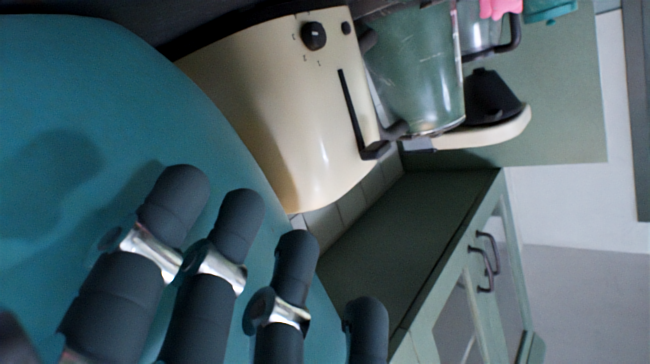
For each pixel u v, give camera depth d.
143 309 0.074
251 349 0.102
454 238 0.841
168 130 0.153
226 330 0.095
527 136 1.018
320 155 0.324
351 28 0.367
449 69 0.514
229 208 0.116
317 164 0.324
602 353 1.672
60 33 0.143
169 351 0.082
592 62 0.862
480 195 0.988
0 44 0.125
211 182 0.160
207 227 0.149
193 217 0.098
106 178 0.125
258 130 0.320
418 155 1.256
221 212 0.115
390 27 0.489
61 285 0.109
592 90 0.884
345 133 0.346
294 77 0.301
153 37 0.287
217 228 0.112
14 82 0.120
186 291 0.095
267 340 0.098
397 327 0.644
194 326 0.088
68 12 0.169
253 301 0.113
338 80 0.340
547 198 2.342
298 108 0.307
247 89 0.306
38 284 0.106
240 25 0.286
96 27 0.163
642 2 1.705
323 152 0.325
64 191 0.116
